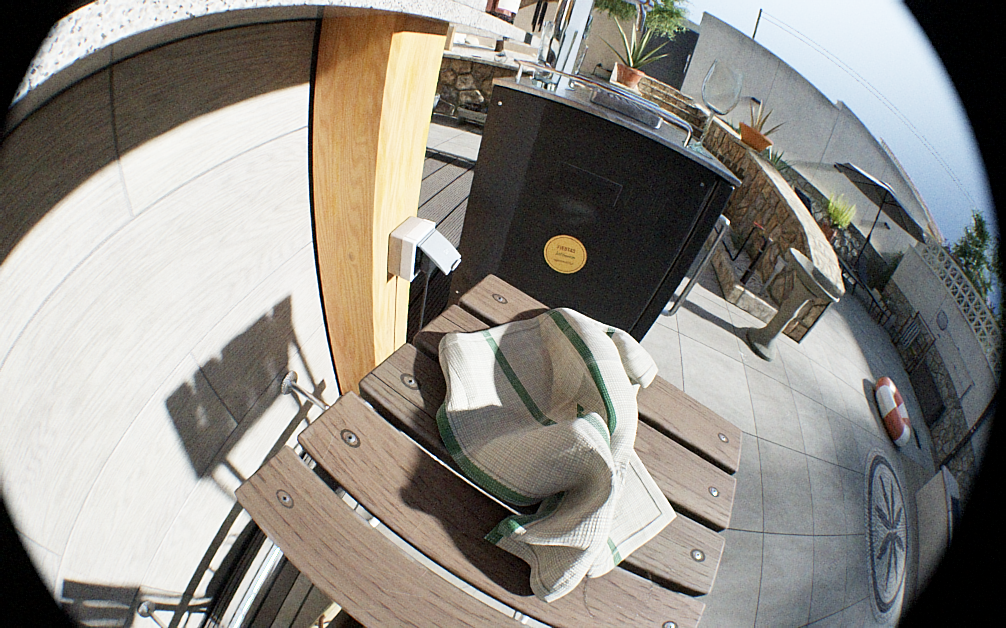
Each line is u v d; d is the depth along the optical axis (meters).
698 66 5.191
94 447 0.166
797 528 0.750
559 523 0.156
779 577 0.602
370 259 0.543
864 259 4.143
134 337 0.237
